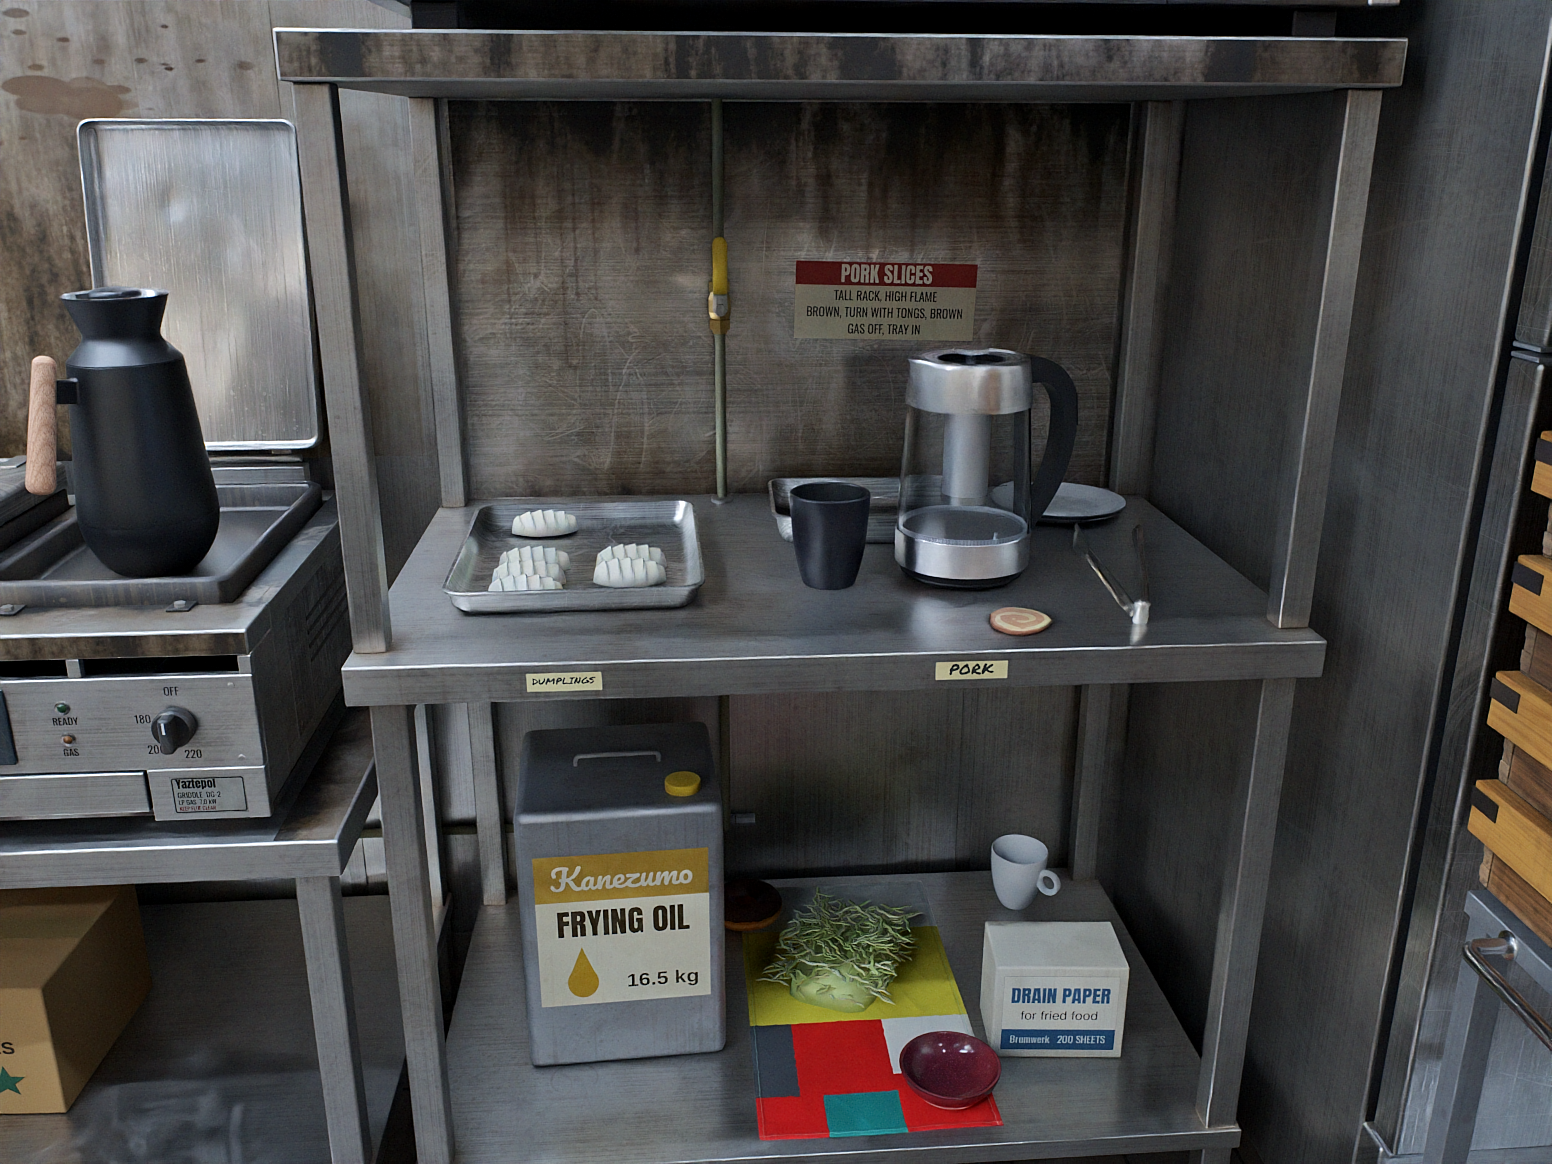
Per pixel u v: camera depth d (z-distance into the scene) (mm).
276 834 1303
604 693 1265
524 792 1548
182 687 1245
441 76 1089
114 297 1309
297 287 1619
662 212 1701
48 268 1669
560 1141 1494
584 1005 1585
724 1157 1471
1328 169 1215
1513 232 1055
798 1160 1477
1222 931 1455
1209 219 1650
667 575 1491
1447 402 1150
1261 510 1522
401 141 1656
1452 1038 1139
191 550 1384
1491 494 1096
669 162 1681
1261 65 1138
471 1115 1533
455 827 1950
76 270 1672
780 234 1721
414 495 1801
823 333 1765
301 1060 1622
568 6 1164
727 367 1771
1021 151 1712
